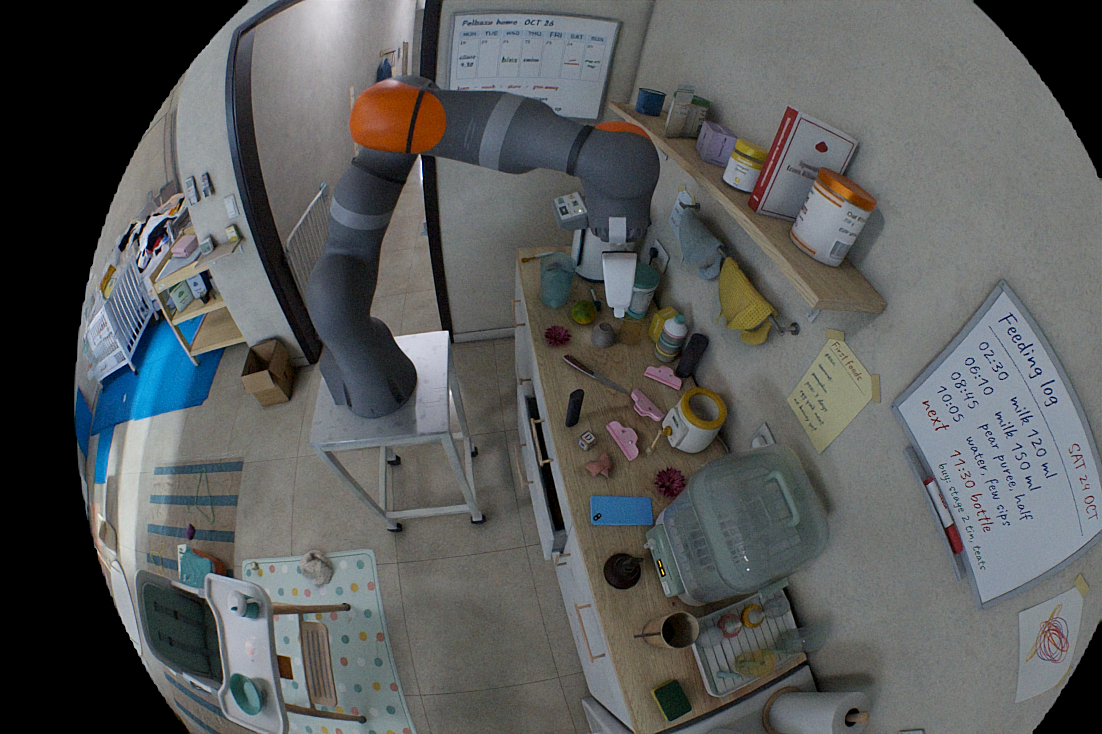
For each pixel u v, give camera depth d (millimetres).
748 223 557
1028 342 266
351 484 1036
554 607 1448
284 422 1612
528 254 1400
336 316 630
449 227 1561
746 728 599
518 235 1724
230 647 457
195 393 1479
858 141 468
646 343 1223
